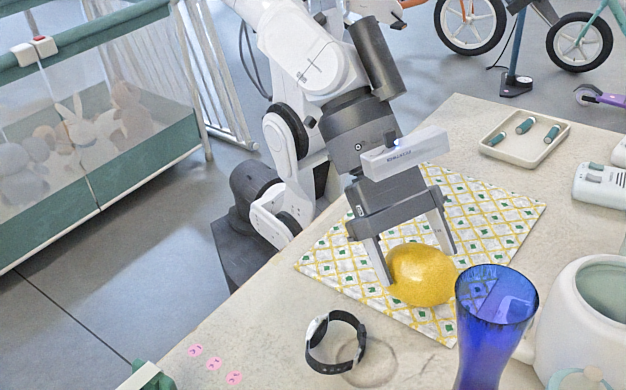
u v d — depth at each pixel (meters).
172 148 2.106
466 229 0.750
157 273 1.775
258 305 0.676
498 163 0.874
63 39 1.595
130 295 1.706
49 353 1.552
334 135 0.601
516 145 0.904
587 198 0.768
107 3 2.255
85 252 1.886
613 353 0.469
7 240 1.684
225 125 2.515
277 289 0.695
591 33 3.013
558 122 0.931
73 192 1.818
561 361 0.518
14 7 2.034
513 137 0.924
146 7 1.780
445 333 0.615
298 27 0.581
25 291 1.758
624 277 0.540
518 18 2.391
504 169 0.860
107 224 2.000
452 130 0.964
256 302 0.681
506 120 0.947
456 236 0.740
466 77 2.709
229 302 0.684
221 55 1.996
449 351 0.601
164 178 2.209
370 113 0.588
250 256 1.562
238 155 2.302
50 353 1.551
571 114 2.353
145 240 1.911
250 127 2.482
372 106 0.591
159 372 0.541
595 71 2.652
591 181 0.765
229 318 0.664
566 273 0.524
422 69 2.820
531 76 2.663
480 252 0.713
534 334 0.580
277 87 1.176
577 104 2.416
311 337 0.597
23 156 1.798
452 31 3.191
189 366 0.613
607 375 0.485
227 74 2.054
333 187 1.363
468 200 0.799
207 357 0.621
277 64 0.600
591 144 0.896
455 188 0.824
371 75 0.600
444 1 2.807
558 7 3.362
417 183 0.612
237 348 0.627
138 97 2.081
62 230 1.834
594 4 3.355
